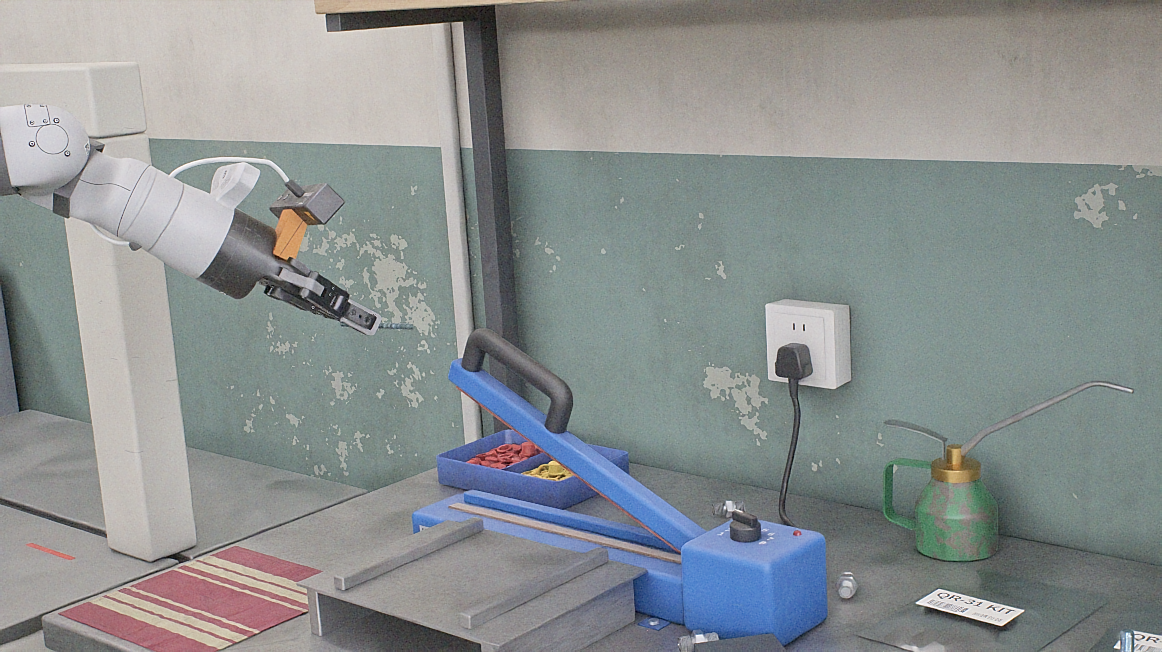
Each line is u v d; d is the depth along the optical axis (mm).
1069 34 1454
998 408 1580
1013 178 1519
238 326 2399
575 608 1352
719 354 1799
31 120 1307
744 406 1790
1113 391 1497
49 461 2290
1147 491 1496
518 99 1923
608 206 1863
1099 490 1527
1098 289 1486
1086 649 1322
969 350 1588
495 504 1620
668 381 1857
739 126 1716
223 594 1563
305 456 2355
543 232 1941
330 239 2213
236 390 2437
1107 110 1446
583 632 1380
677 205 1795
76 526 2011
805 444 1745
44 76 1772
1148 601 1411
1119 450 1505
